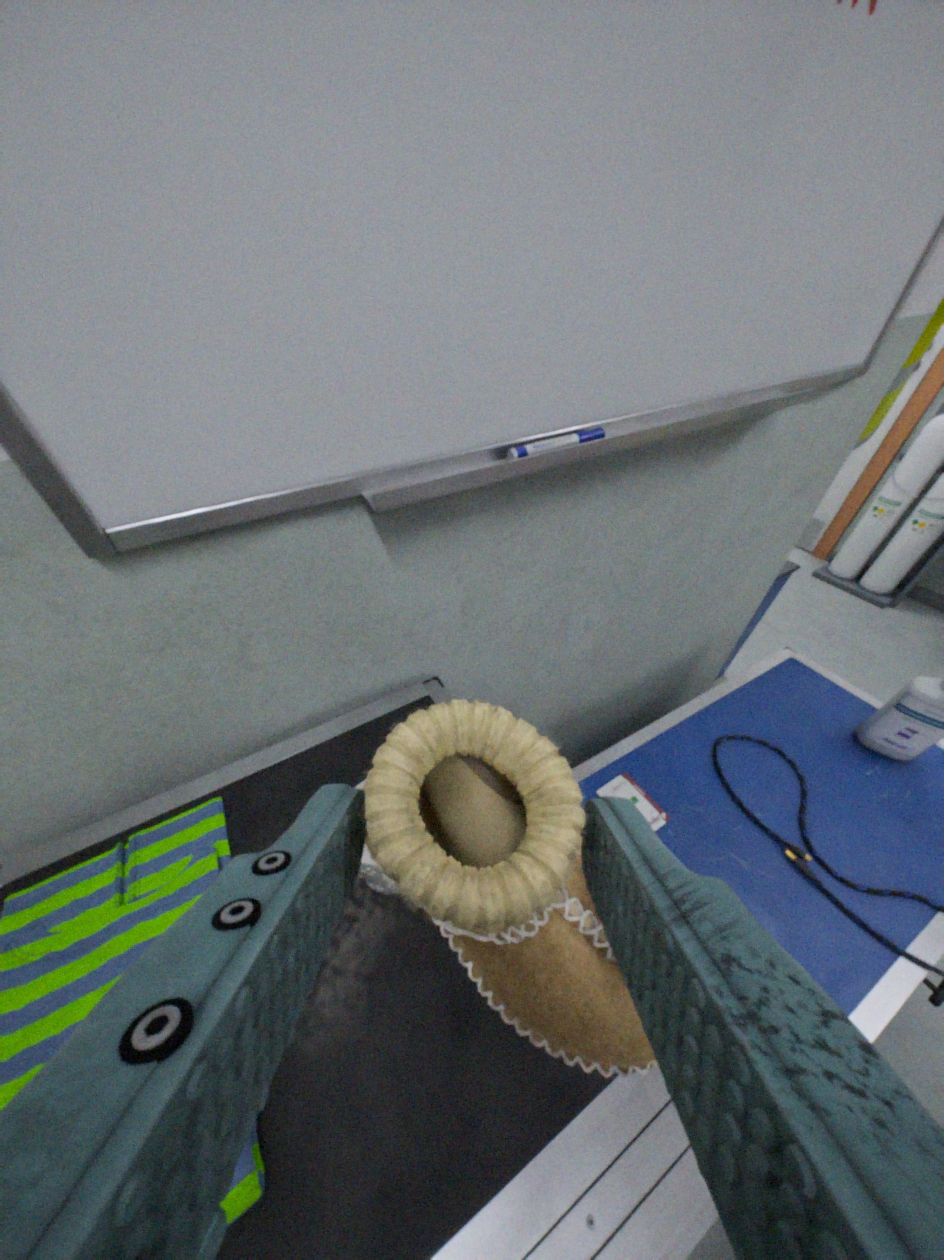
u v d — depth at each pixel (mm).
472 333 384
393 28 257
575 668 899
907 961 593
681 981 57
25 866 436
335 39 248
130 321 276
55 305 257
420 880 84
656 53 326
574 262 390
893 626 2004
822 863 687
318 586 476
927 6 407
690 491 716
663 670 1161
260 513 383
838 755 838
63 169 230
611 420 519
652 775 819
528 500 551
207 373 311
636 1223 264
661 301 458
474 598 614
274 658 505
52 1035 330
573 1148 287
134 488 331
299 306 313
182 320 288
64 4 203
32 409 279
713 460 695
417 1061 320
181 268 273
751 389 611
